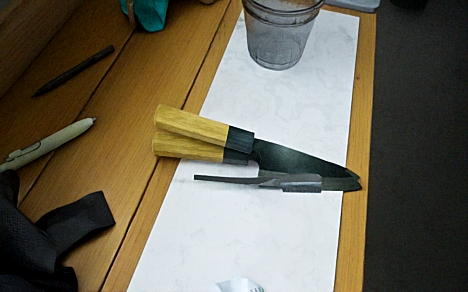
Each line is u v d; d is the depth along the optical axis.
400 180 1.653
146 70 0.688
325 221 0.522
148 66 0.695
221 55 0.719
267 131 0.611
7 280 0.377
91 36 0.739
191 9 0.801
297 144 0.598
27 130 0.600
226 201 0.535
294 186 0.544
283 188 0.544
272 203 0.536
